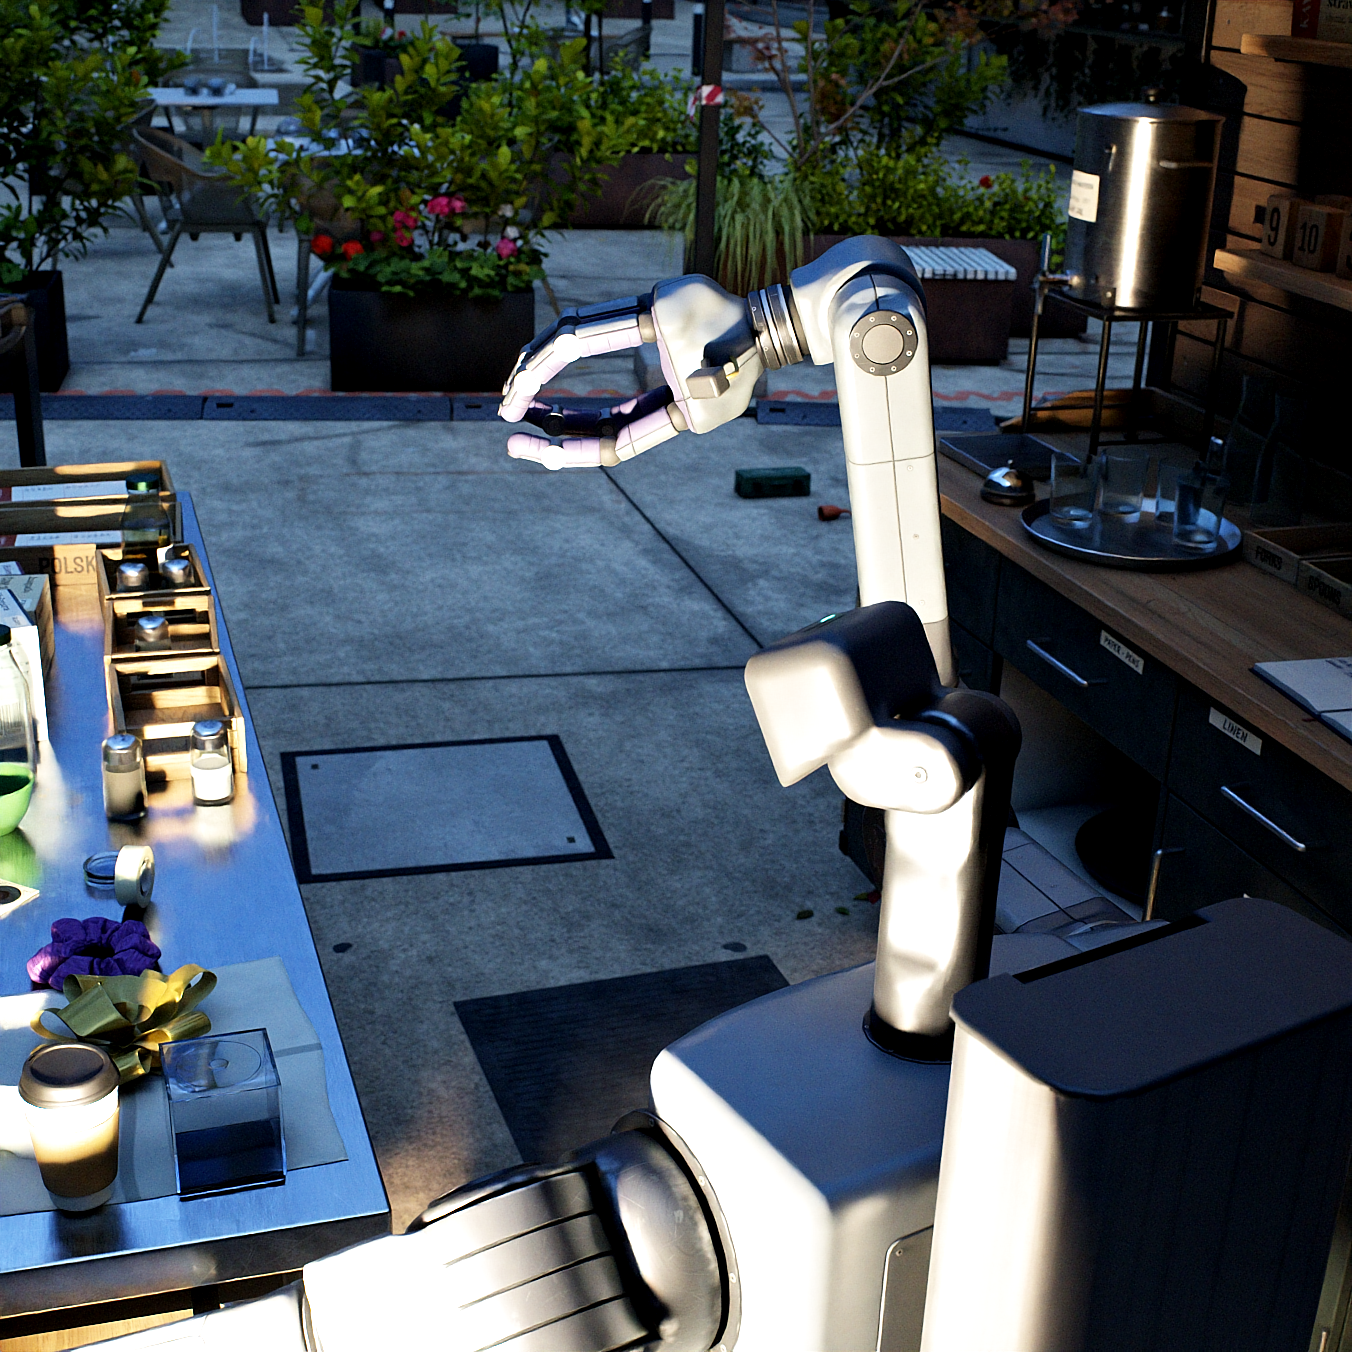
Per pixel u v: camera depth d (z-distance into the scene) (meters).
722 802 4.009
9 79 6.866
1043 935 1.121
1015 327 8.674
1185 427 3.269
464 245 10.544
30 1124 1.253
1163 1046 0.800
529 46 10.925
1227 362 3.238
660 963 3.383
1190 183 2.904
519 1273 0.907
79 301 8.741
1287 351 3.074
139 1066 1.394
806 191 8.321
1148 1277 0.826
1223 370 3.252
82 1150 1.256
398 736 4.266
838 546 5.681
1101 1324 0.819
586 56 11.091
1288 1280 0.893
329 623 4.918
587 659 4.747
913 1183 0.909
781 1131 0.930
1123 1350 0.836
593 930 3.484
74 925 1.601
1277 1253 0.879
